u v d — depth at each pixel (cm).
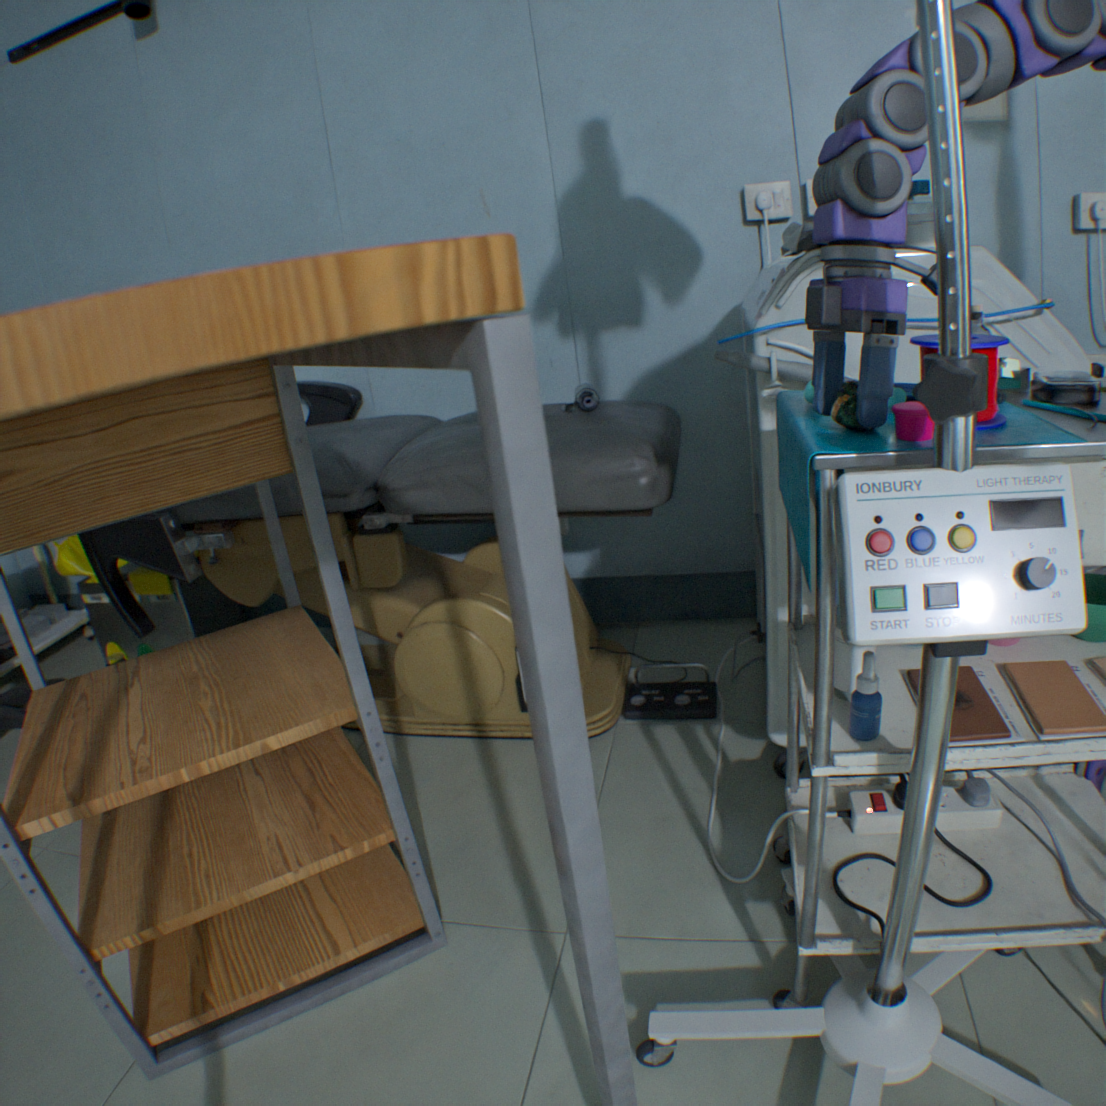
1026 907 77.4
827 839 96.6
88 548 152.2
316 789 111.1
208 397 75.4
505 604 153.6
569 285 180.5
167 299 23.3
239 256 195.4
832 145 57.8
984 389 47.9
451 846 130.7
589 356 186.2
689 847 122.5
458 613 152.2
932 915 80.1
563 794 38.2
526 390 31.6
